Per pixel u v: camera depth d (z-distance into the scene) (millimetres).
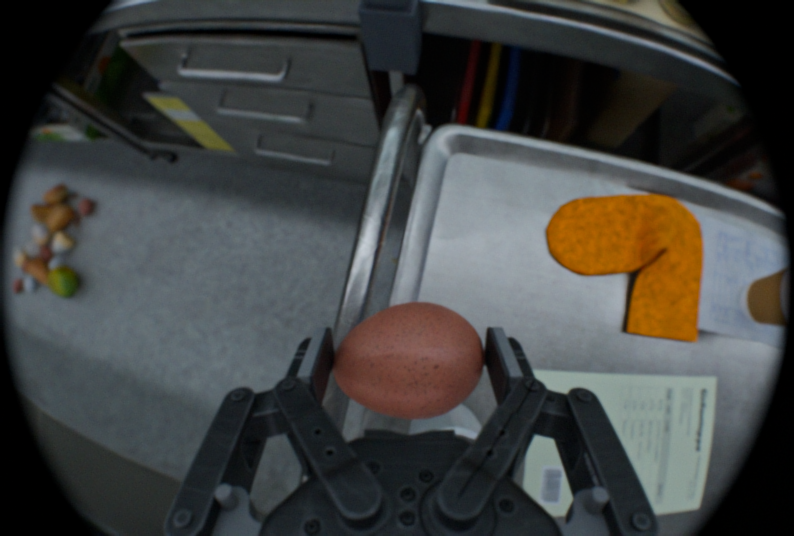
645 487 316
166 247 1309
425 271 363
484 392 343
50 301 1335
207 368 1235
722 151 577
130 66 1211
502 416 110
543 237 357
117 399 1251
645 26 345
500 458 97
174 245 1307
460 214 367
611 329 340
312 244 1259
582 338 341
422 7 401
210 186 1325
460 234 365
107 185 1374
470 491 86
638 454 321
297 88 653
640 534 77
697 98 1007
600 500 87
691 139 972
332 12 435
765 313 285
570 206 350
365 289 262
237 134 920
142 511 1189
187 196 1328
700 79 376
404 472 100
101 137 1178
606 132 938
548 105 834
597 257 341
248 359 1227
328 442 104
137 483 1226
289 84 644
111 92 1189
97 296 1313
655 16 359
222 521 92
